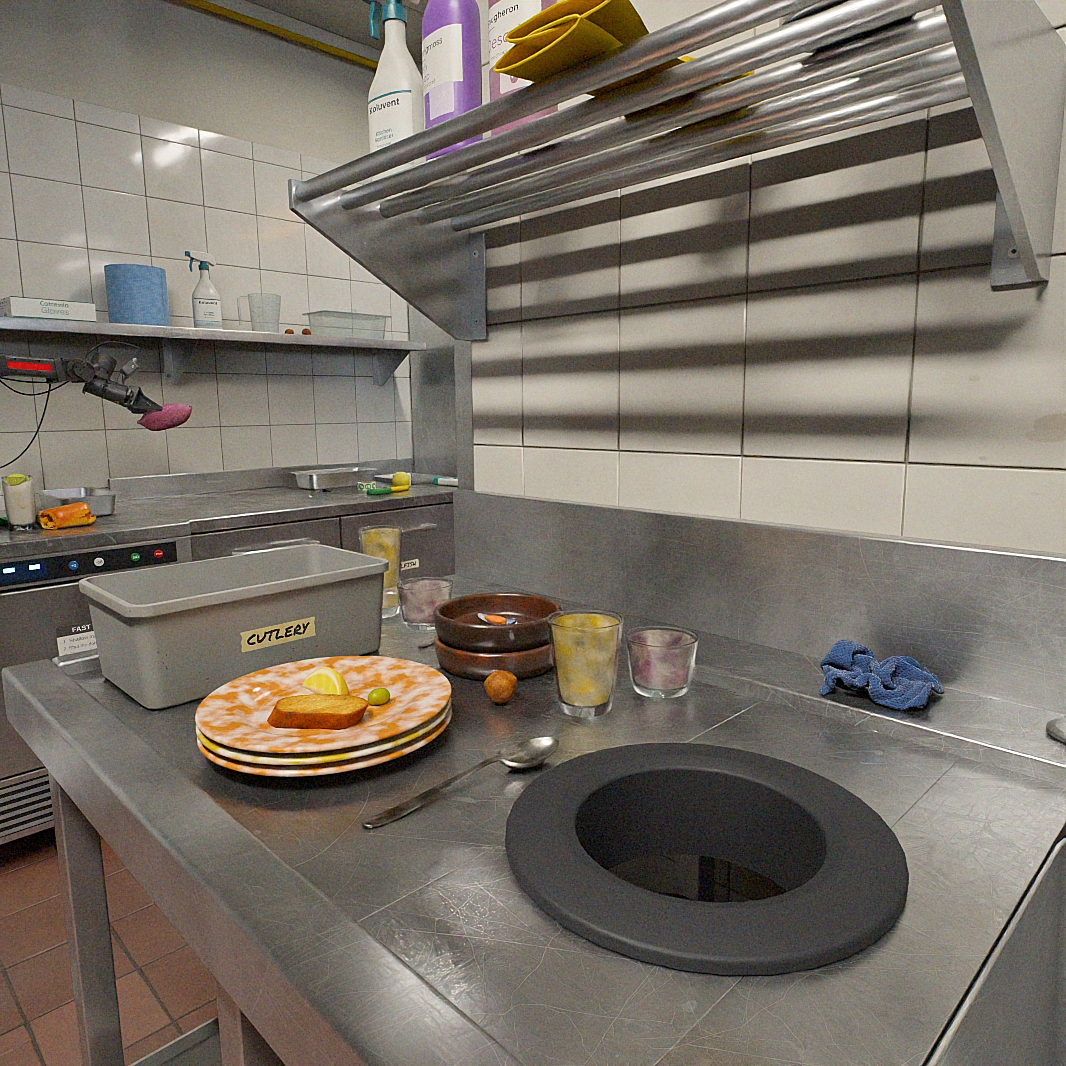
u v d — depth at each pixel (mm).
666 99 735
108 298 2551
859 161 845
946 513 824
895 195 823
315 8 2949
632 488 1122
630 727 765
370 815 606
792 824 606
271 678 806
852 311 869
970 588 787
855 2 594
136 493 2768
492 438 1325
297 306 3152
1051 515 756
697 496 1044
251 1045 574
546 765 687
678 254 1021
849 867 506
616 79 688
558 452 1218
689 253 1009
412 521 2804
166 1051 981
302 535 2500
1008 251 749
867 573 860
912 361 833
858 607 872
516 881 520
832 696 792
